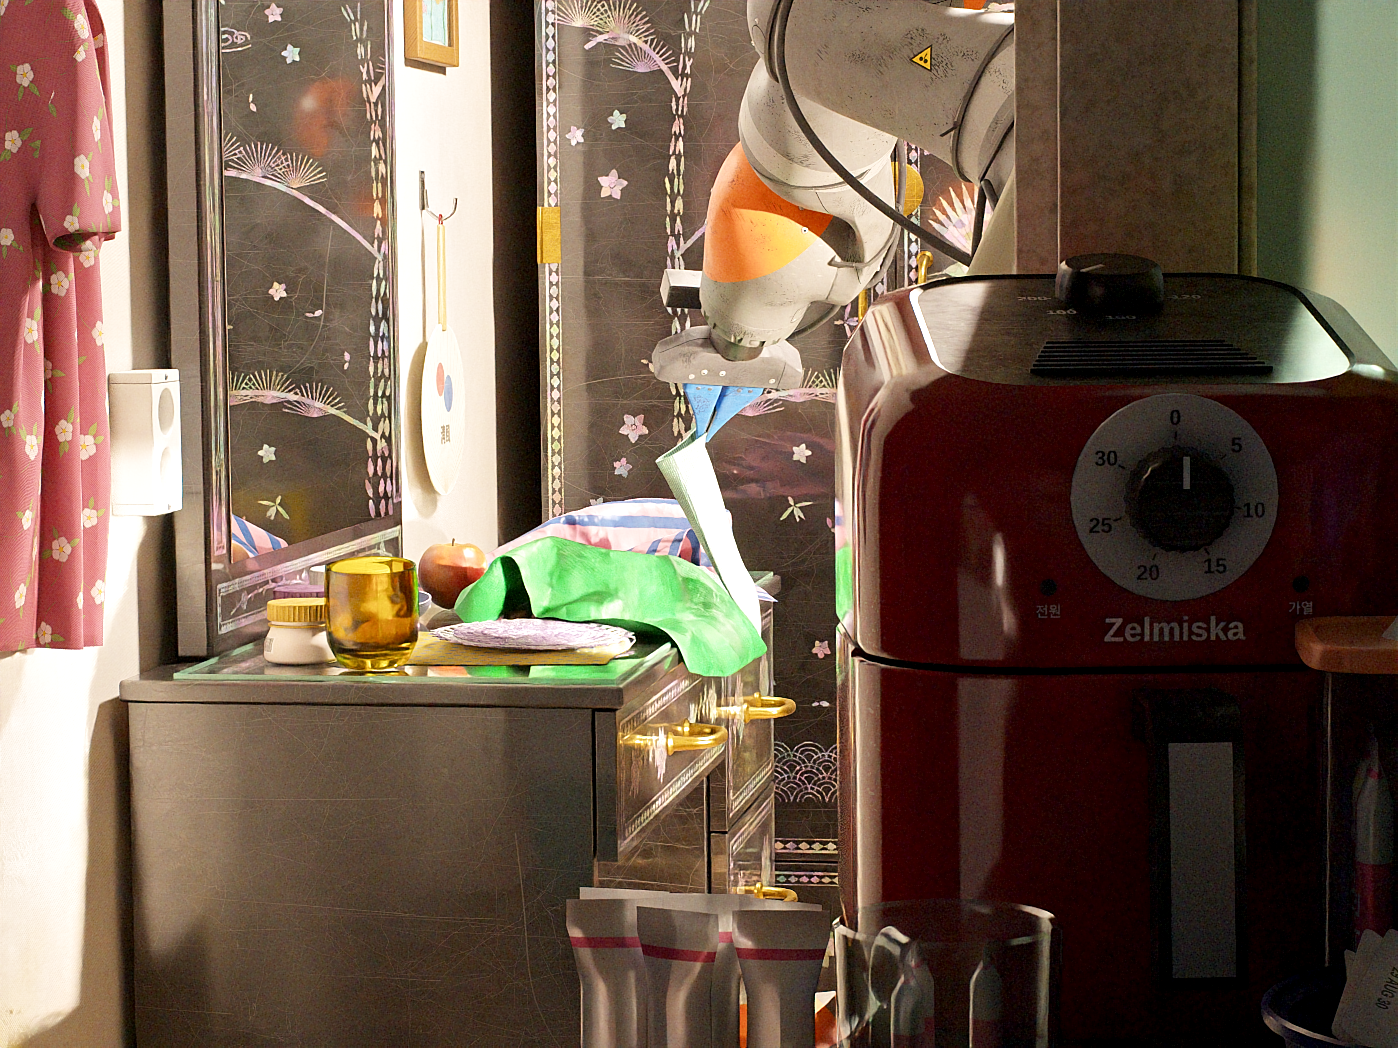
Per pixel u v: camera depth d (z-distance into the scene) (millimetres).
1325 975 1128
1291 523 1281
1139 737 1266
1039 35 1588
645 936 909
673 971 900
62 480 2448
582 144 4028
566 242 4042
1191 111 1539
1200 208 1542
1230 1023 1303
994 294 1456
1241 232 1545
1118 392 1303
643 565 2997
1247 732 1286
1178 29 1537
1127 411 1273
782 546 4028
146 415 2709
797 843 4055
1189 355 1349
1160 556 1278
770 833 3514
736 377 3083
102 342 2498
